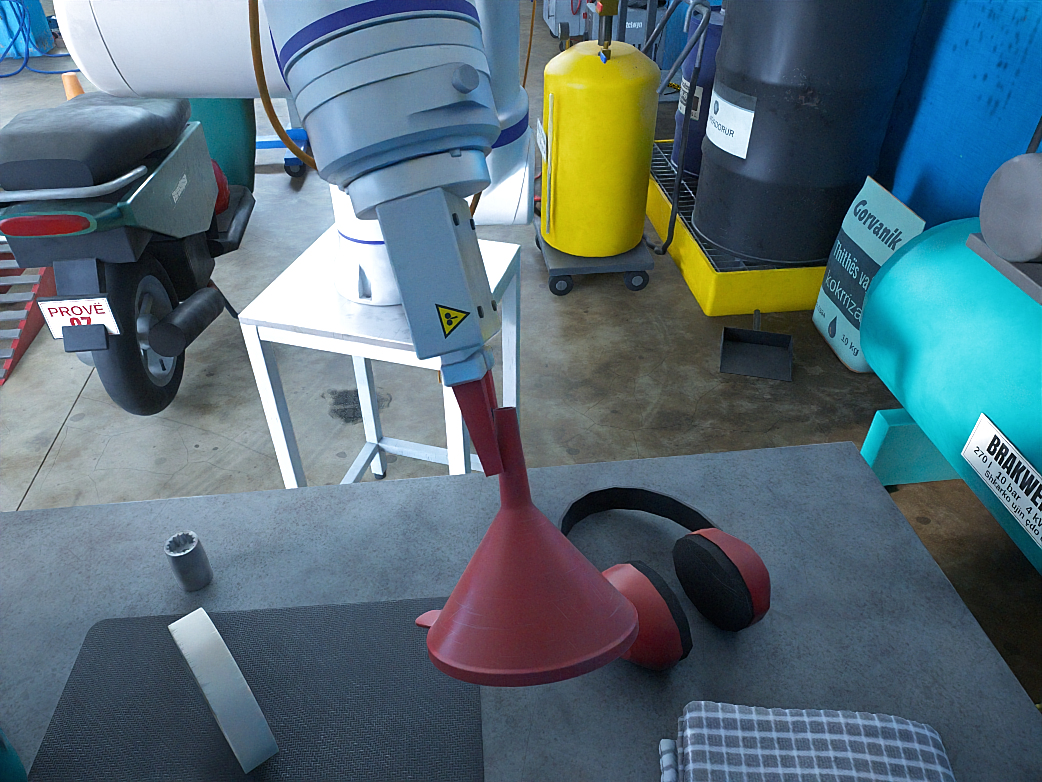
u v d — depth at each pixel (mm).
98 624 611
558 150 2434
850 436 2100
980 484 1478
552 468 757
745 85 2287
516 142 1124
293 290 1321
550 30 5577
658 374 2327
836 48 2103
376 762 523
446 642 375
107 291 1853
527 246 2994
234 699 459
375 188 346
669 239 2733
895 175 2520
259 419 2159
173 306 2207
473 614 370
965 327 1523
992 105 2059
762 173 2378
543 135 2496
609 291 2720
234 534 689
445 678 574
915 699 561
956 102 2200
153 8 434
